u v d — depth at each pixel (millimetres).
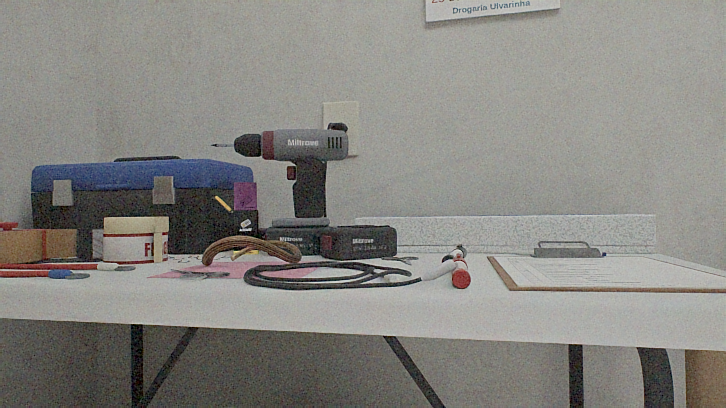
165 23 1235
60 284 563
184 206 931
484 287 491
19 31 1075
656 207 973
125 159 1069
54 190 990
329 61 1134
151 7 1245
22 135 1077
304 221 874
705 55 956
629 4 988
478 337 448
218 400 1189
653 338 413
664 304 413
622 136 988
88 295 543
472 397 1050
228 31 1195
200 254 935
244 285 528
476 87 1056
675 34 969
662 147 971
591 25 1004
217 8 1202
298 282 545
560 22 1018
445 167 1069
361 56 1116
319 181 894
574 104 1010
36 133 1111
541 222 849
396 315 463
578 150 1007
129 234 762
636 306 418
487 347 1044
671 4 971
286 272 621
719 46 951
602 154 997
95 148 1276
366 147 1111
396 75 1097
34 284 570
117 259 760
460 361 1057
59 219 991
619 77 991
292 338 1147
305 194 891
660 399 453
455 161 1065
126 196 961
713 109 952
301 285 495
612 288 456
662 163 971
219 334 1190
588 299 431
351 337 1114
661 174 971
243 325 502
